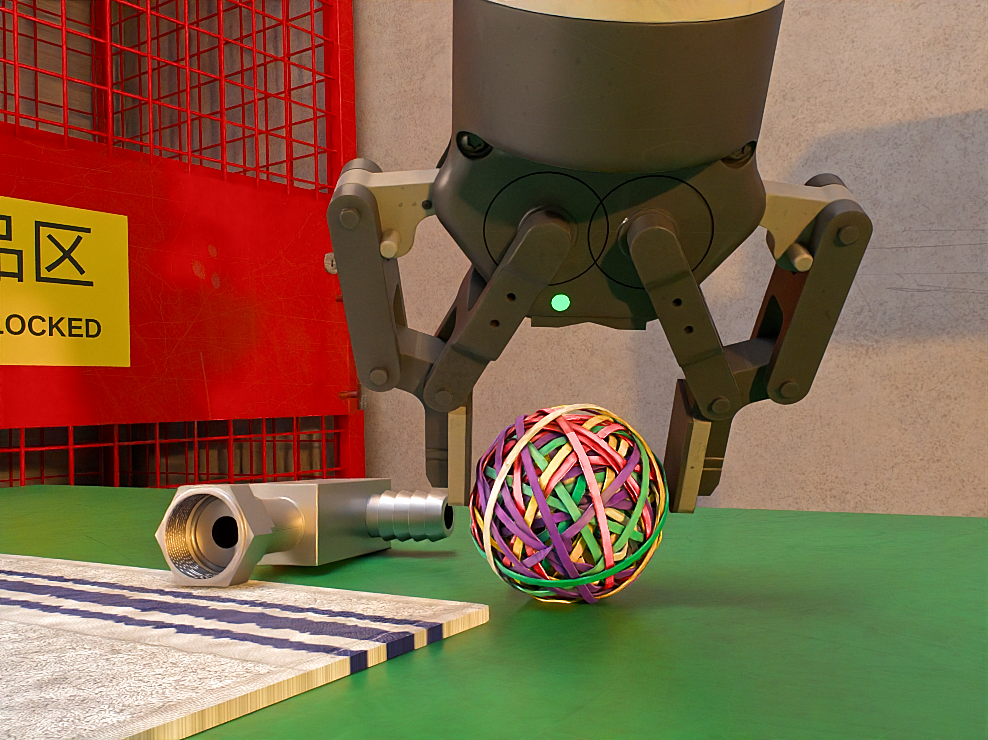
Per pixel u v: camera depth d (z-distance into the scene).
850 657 0.225
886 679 0.207
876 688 0.201
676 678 0.212
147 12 1.072
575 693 0.204
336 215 0.241
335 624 0.257
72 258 0.977
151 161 1.065
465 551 0.404
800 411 1.025
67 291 0.971
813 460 1.016
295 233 1.227
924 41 0.959
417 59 1.336
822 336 0.259
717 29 0.195
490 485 0.292
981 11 0.931
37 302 0.945
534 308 0.257
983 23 0.929
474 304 0.266
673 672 0.217
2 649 0.242
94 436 1.643
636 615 0.275
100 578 0.343
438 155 1.312
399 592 0.320
